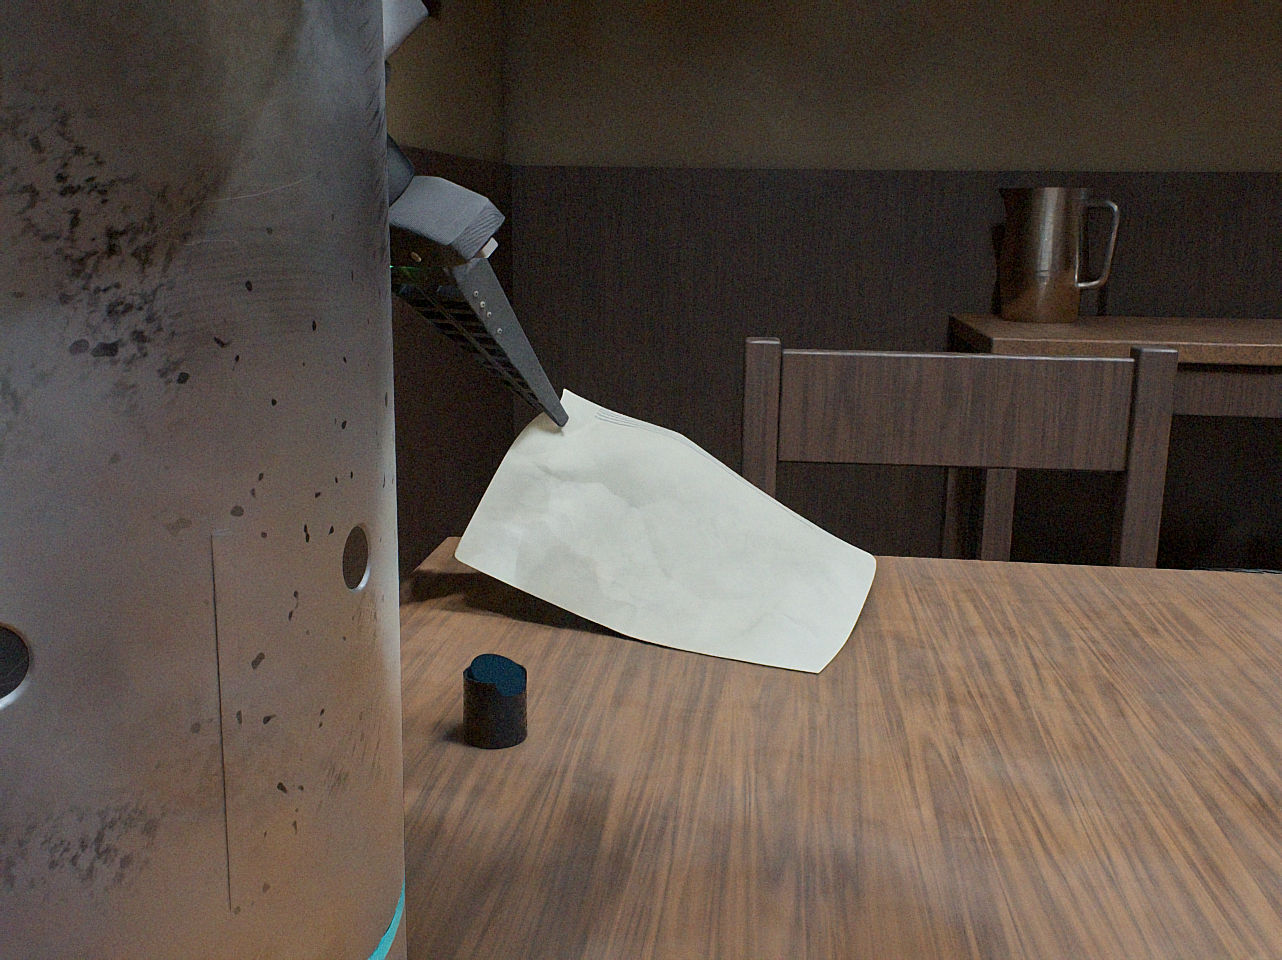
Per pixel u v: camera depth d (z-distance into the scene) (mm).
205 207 128
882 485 2175
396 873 182
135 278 123
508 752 523
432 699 578
